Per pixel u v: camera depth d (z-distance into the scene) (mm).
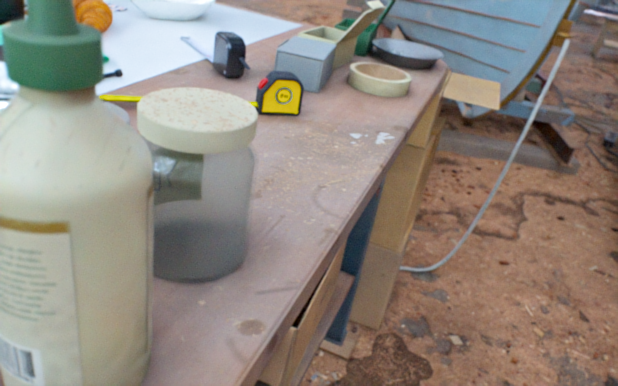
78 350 209
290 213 420
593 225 2141
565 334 1497
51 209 175
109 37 783
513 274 1728
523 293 1642
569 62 5329
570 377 1348
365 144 574
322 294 968
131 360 235
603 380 1357
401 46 997
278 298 328
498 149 2540
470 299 1571
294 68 697
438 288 1594
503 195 2249
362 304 1365
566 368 1375
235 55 683
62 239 181
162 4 898
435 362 1318
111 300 207
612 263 1894
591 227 2122
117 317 214
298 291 339
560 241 1977
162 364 268
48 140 176
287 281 344
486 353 1376
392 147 579
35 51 165
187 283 326
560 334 1494
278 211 420
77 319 201
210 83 673
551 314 1569
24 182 172
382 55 929
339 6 6165
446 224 1953
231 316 307
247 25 1010
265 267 353
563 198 2331
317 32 881
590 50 6257
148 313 238
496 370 1327
